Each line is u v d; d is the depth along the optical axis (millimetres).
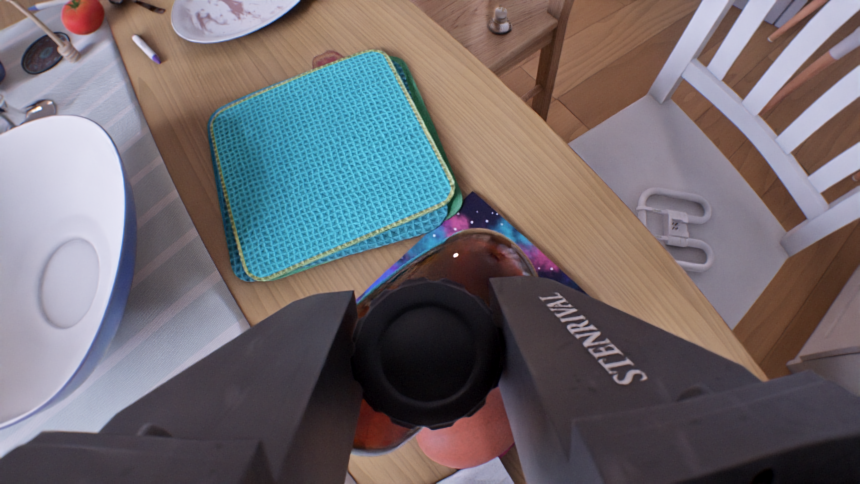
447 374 91
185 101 457
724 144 1273
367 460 334
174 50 487
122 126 450
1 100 412
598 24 1441
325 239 386
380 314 93
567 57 1388
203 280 385
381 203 395
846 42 924
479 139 426
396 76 442
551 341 80
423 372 91
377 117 425
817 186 588
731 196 720
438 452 286
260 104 436
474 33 848
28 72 494
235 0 502
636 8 1474
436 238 390
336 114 428
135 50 494
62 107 470
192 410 64
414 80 451
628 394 60
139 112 455
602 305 93
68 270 384
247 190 404
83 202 388
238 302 379
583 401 60
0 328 343
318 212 394
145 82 472
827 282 1109
